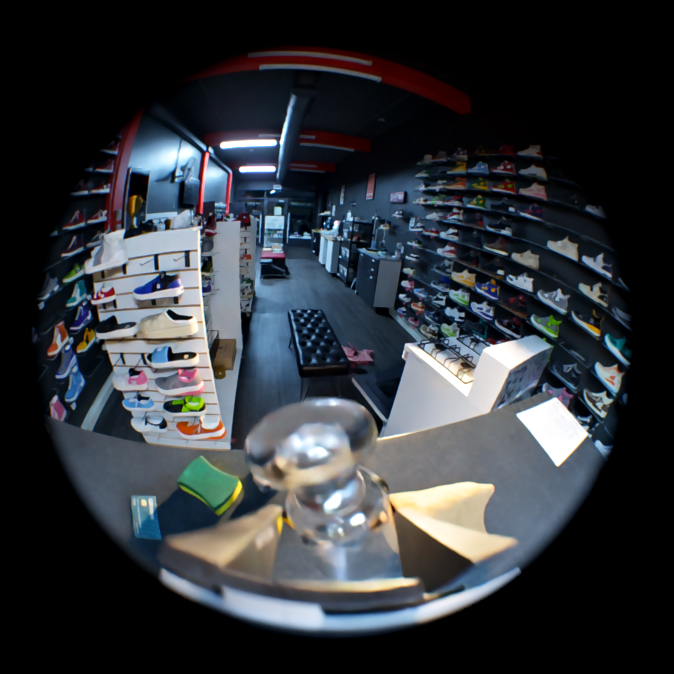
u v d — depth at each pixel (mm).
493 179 1707
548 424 471
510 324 1724
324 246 6613
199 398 1109
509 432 465
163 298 879
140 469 295
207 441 1291
